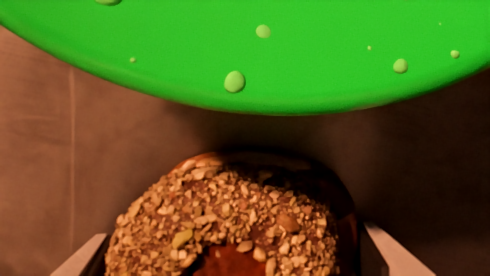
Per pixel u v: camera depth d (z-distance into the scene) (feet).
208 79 0.345
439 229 0.609
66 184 0.550
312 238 0.492
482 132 0.615
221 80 0.347
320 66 0.359
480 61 0.373
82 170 0.551
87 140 0.551
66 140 0.549
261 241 0.485
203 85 0.344
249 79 0.350
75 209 0.551
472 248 0.616
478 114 0.614
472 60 0.371
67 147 0.549
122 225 0.486
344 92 0.358
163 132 0.562
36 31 0.329
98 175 0.554
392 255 0.494
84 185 0.552
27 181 0.544
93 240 0.528
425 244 0.607
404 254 0.497
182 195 0.480
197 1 0.352
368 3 0.370
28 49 0.541
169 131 0.563
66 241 0.551
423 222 0.606
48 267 0.549
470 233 0.615
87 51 0.333
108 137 0.554
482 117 0.614
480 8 0.376
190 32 0.348
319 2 0.365
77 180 0.551
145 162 0.560
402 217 0.603
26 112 0.543
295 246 0.487
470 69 0.373
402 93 0.366
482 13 0.375
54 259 0.550
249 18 0.356
